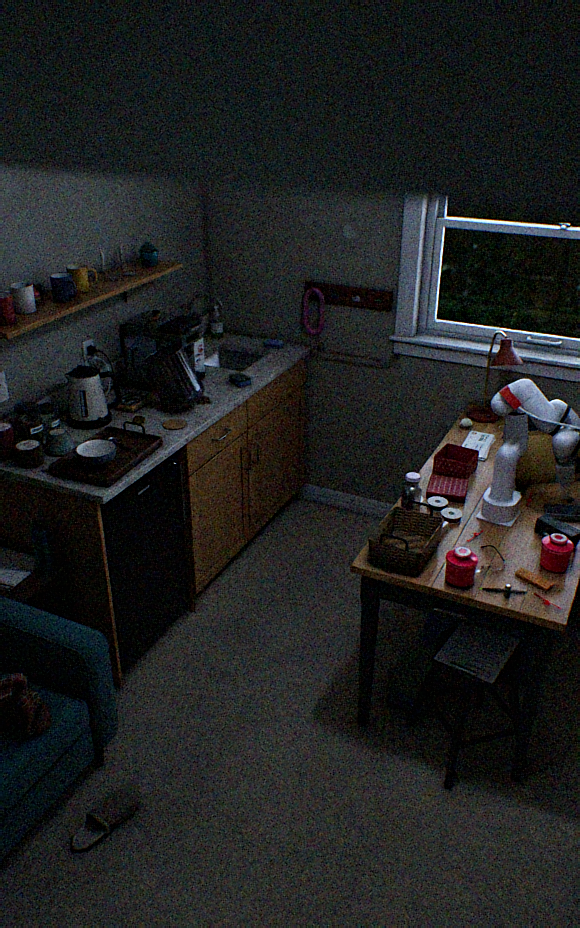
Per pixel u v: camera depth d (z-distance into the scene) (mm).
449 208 9280
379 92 587
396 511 2819
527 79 540
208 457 3418
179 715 3092
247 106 636
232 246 4077
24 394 3183
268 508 4130
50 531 2907
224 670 3312
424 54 562
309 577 3885
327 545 4131
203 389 3384
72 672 2583
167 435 3188
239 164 661
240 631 3531
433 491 3051
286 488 4290
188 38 634
